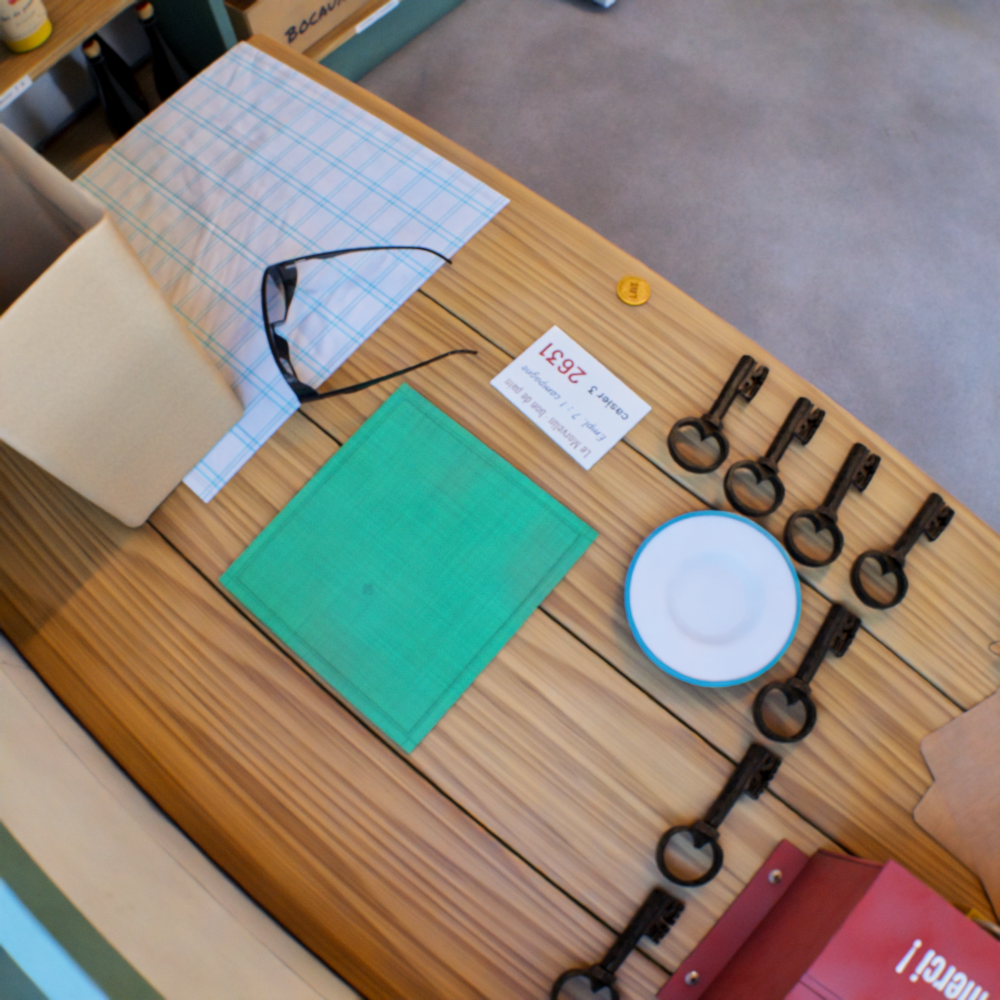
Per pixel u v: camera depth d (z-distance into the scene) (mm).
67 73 1511
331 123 722
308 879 539
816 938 432
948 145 1804
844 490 600
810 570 597
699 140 1797
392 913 532
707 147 1790
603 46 1889
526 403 634
